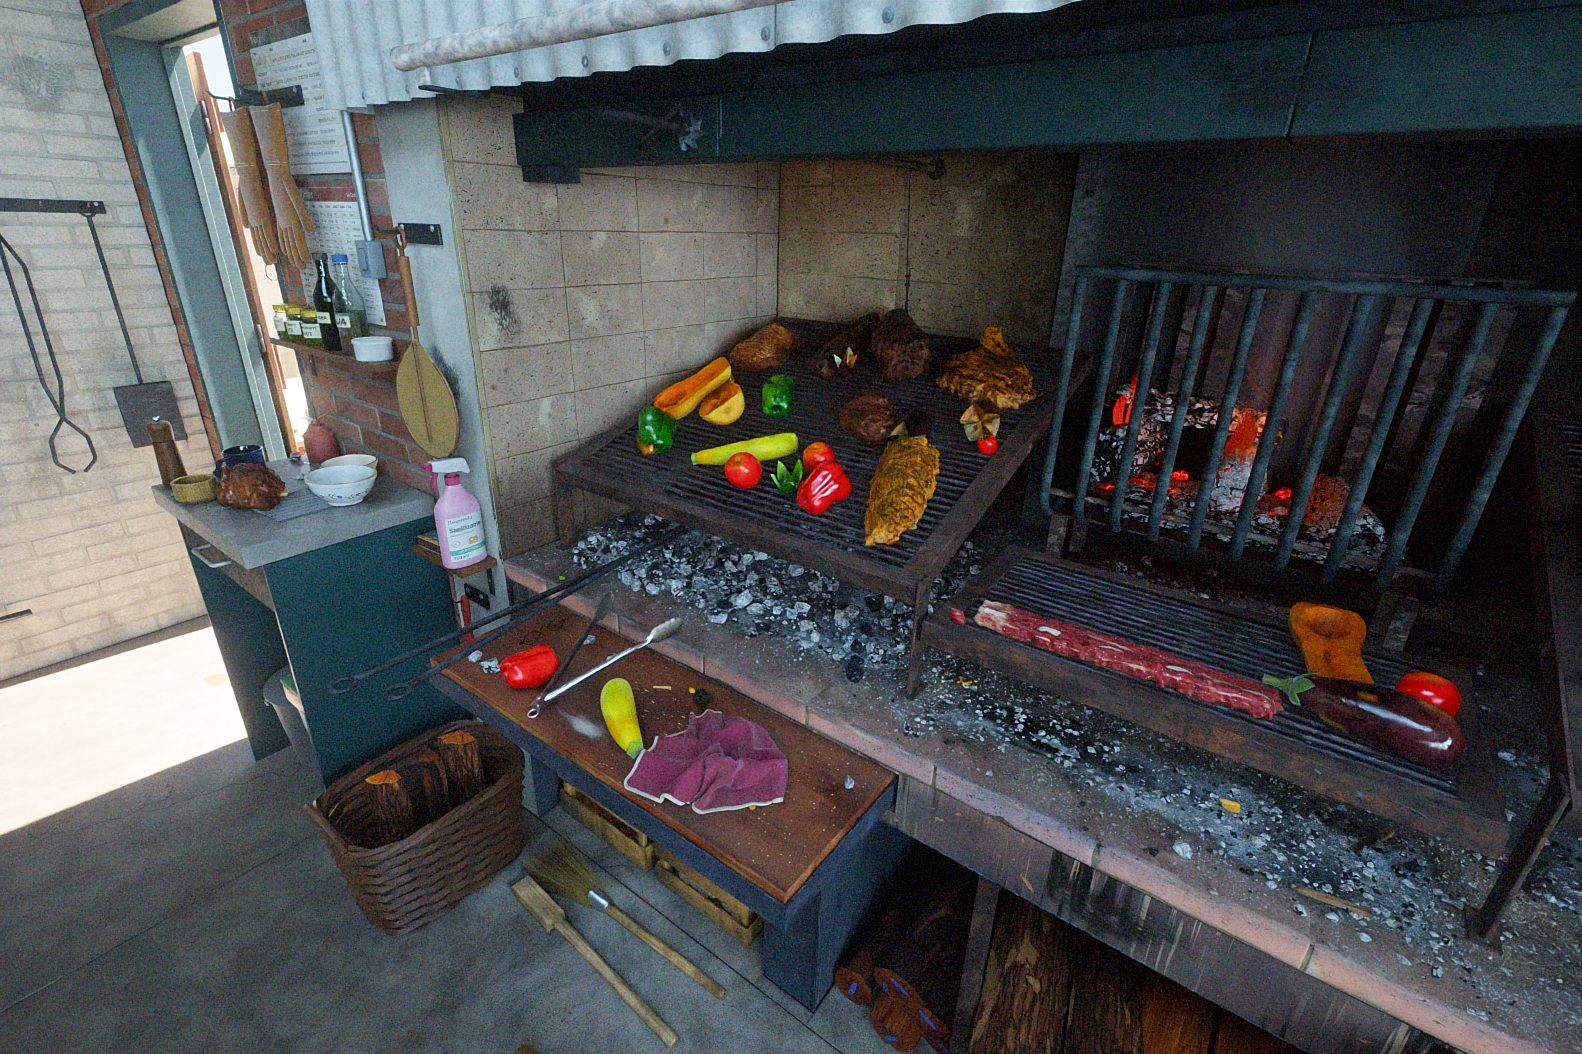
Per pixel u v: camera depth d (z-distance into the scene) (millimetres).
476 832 1714
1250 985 891
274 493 1709
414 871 1602
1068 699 1254
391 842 1690
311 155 1674
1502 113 658
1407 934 845
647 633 1436
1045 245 1768
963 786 1070
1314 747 919
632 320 1840
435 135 1375
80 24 2286
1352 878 917
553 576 1637
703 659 1357
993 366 1629
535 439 1694
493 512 1662
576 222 1640
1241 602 1593
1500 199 1290
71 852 1860
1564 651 899
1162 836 976
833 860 1033
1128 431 1368
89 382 2507
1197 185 1542
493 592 1765
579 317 1709
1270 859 941
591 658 1437
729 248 2059
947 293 1952
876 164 1965
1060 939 1422
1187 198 1560
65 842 1888
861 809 1089
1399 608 1280
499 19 1066
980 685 1284
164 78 2362
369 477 1722
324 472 1760
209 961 1600
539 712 1268
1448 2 677
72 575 2598
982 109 922
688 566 1623
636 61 928
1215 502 1362
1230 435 1530
